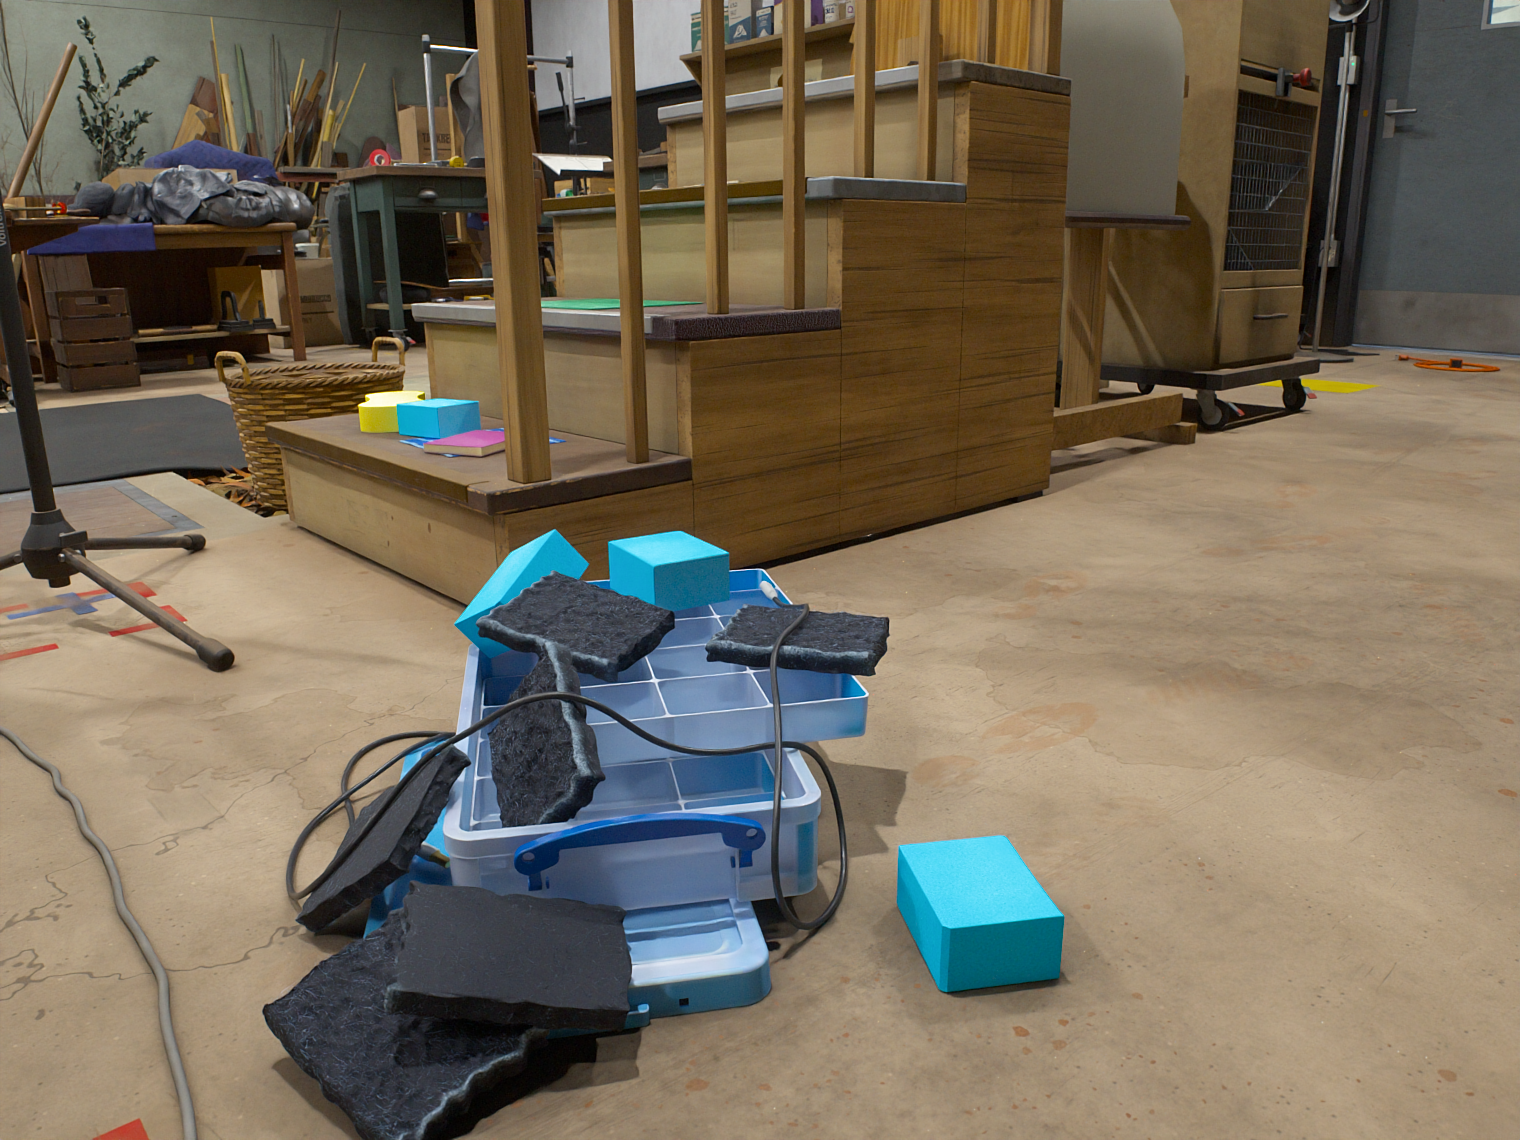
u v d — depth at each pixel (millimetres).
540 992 594
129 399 3659
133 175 6742
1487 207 4459
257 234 4654
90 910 762
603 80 8563
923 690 1137
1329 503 1933
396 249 5084
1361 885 773
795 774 761
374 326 5423
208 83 8535
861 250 1568
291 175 8558
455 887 665
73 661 1246
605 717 848
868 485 1682
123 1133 562
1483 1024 627
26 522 1928
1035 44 1780
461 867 684
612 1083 601
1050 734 1029
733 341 1445
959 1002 663
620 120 1283
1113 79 2106
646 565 987
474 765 853
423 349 5354
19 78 7713
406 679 1184
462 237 6844
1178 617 1347
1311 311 5005
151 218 4407
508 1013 582
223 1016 654
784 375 1518
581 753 696
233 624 1368
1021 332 1863
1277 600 1406
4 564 1337
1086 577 1516
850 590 1472
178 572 1600
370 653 1262
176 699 1135
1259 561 1581
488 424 1744
